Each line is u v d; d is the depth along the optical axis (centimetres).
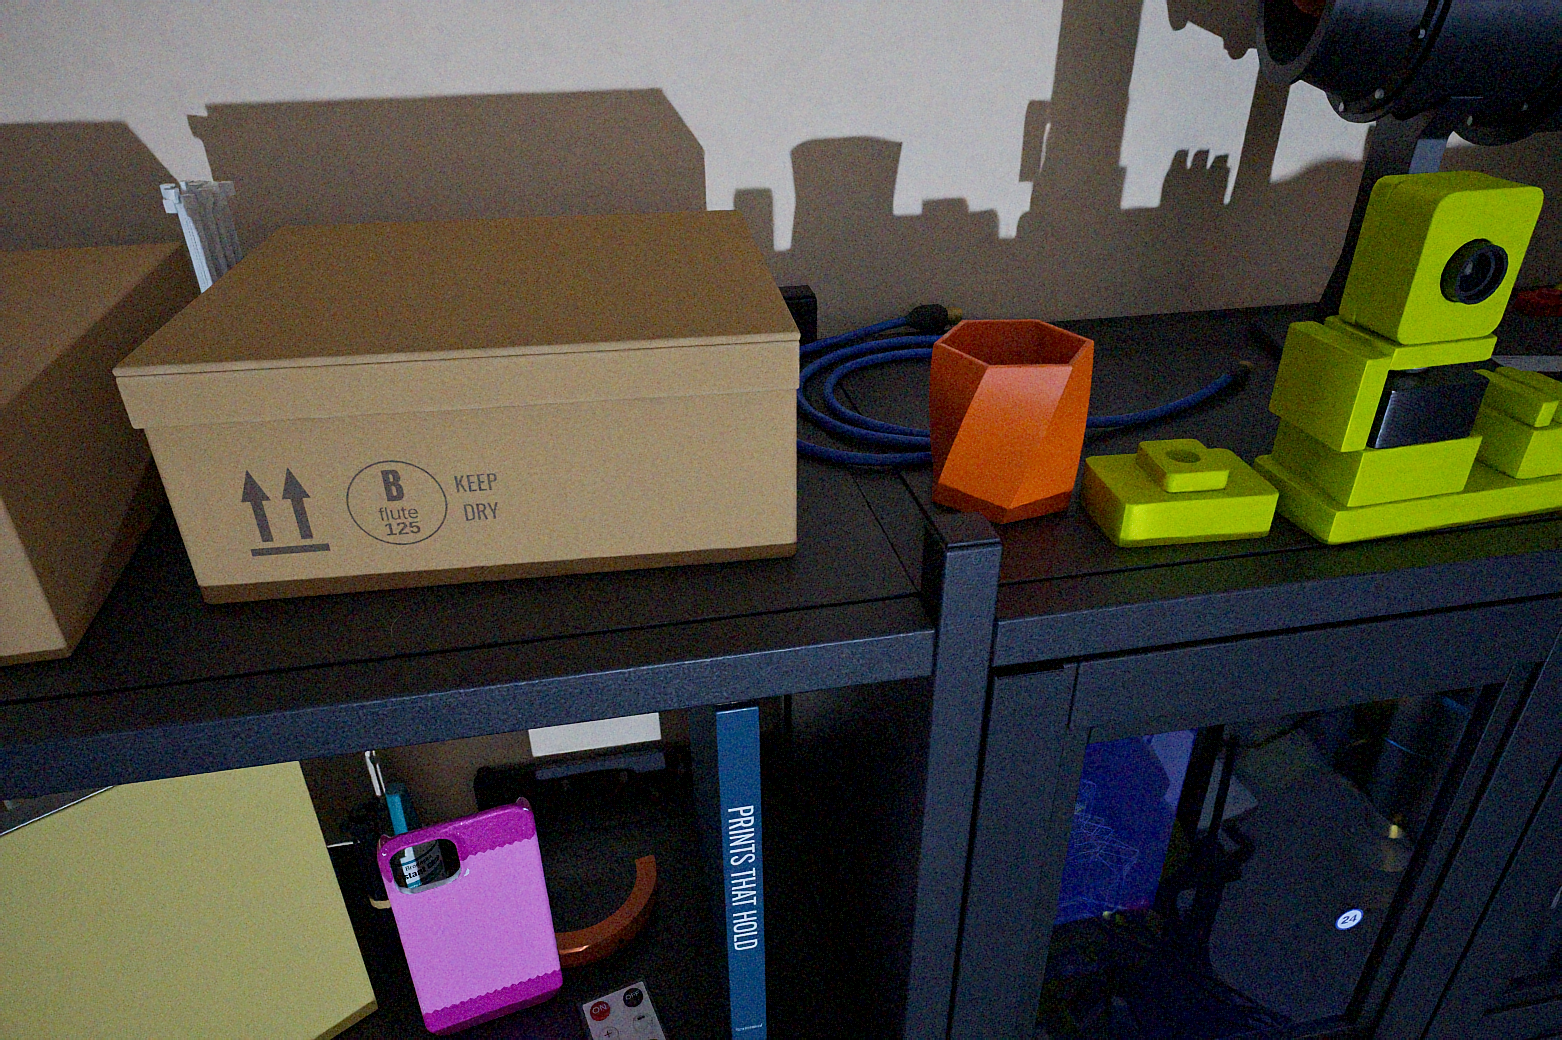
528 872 52.6
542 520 34.0
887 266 57.7
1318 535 37.1
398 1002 57.5
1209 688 36.7
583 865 66.0
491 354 30.6
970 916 40.4
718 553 35.6
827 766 56.2
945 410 38.2
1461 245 32.8
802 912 62.7
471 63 48.6
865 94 52.9
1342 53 43.6
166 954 46.9
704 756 52.8
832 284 57.6
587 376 31.3
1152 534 36.6
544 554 34.6
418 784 69.0
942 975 41.7
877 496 40.5
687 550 35.4
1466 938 48.8
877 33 51.6
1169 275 61.6
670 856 66.6
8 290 38.9
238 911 48.7
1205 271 62.0
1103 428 45.9
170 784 44.1
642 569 35.6
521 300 34.6
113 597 34.2
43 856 41.5
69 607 31.5
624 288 35.8
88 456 33.9
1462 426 36.0
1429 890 46.6
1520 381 39.1
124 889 44.4
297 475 31.9
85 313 36.4
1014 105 54.8
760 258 39.2
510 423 32.1
